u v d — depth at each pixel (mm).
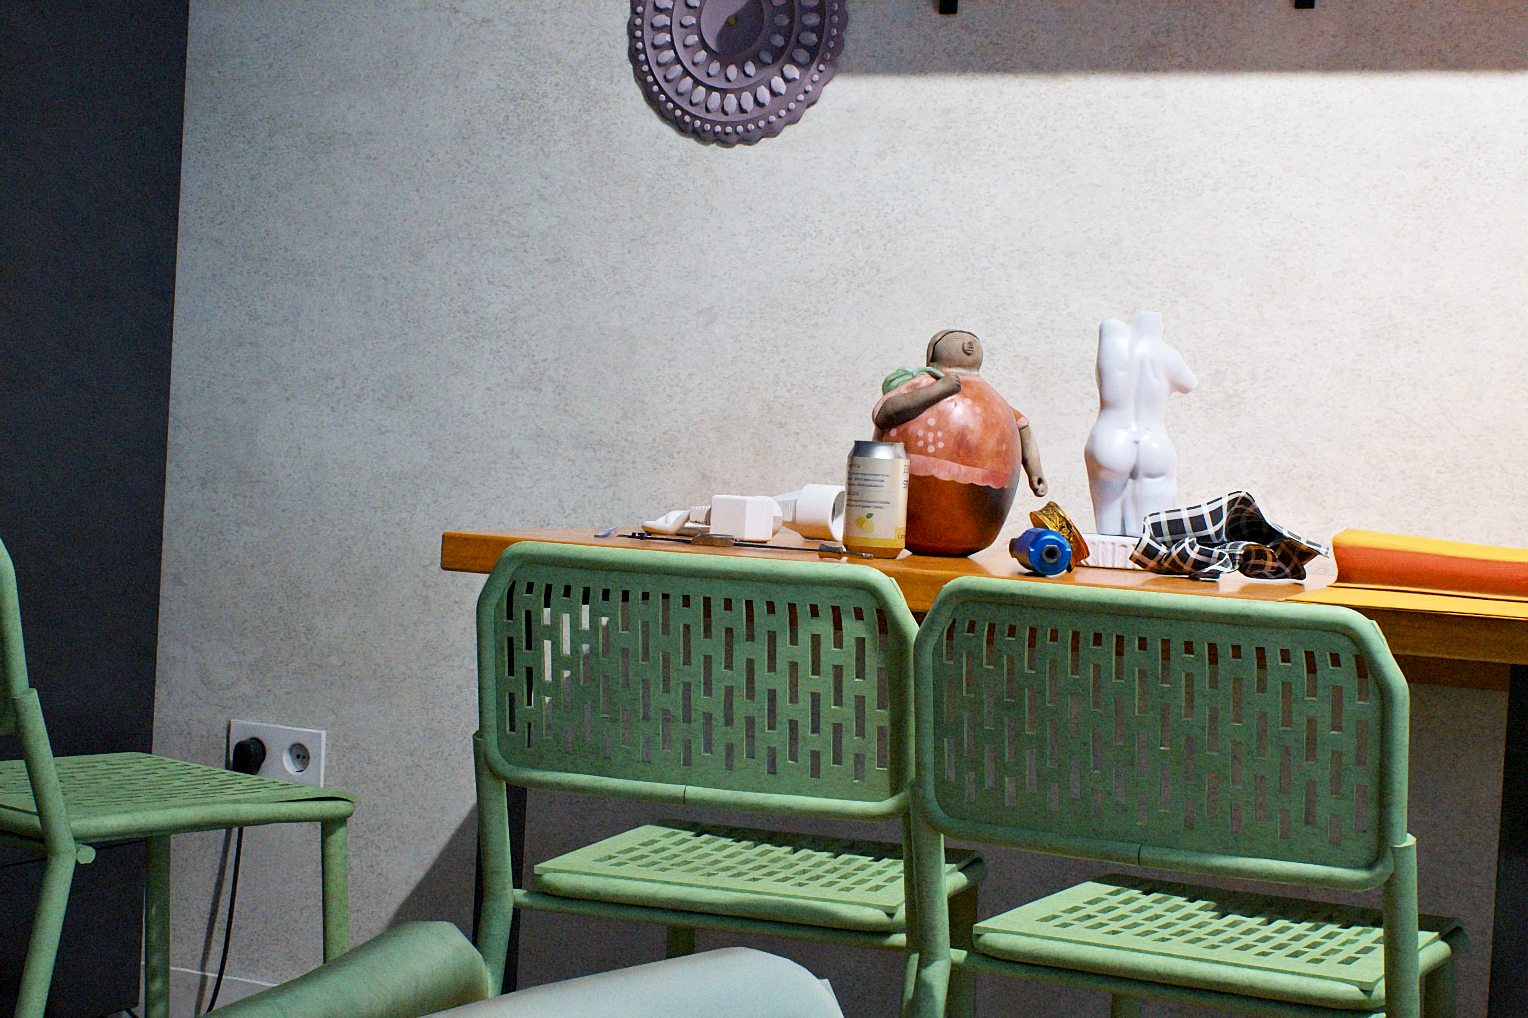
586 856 2605
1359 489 2963
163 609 3661
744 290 3283
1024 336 3129
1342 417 2971
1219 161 3029
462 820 3459
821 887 2507
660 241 3332
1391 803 2106
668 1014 554
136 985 3609
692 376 3314
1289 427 2996
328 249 3543
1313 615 2096
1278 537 2710
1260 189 3009
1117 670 3083
